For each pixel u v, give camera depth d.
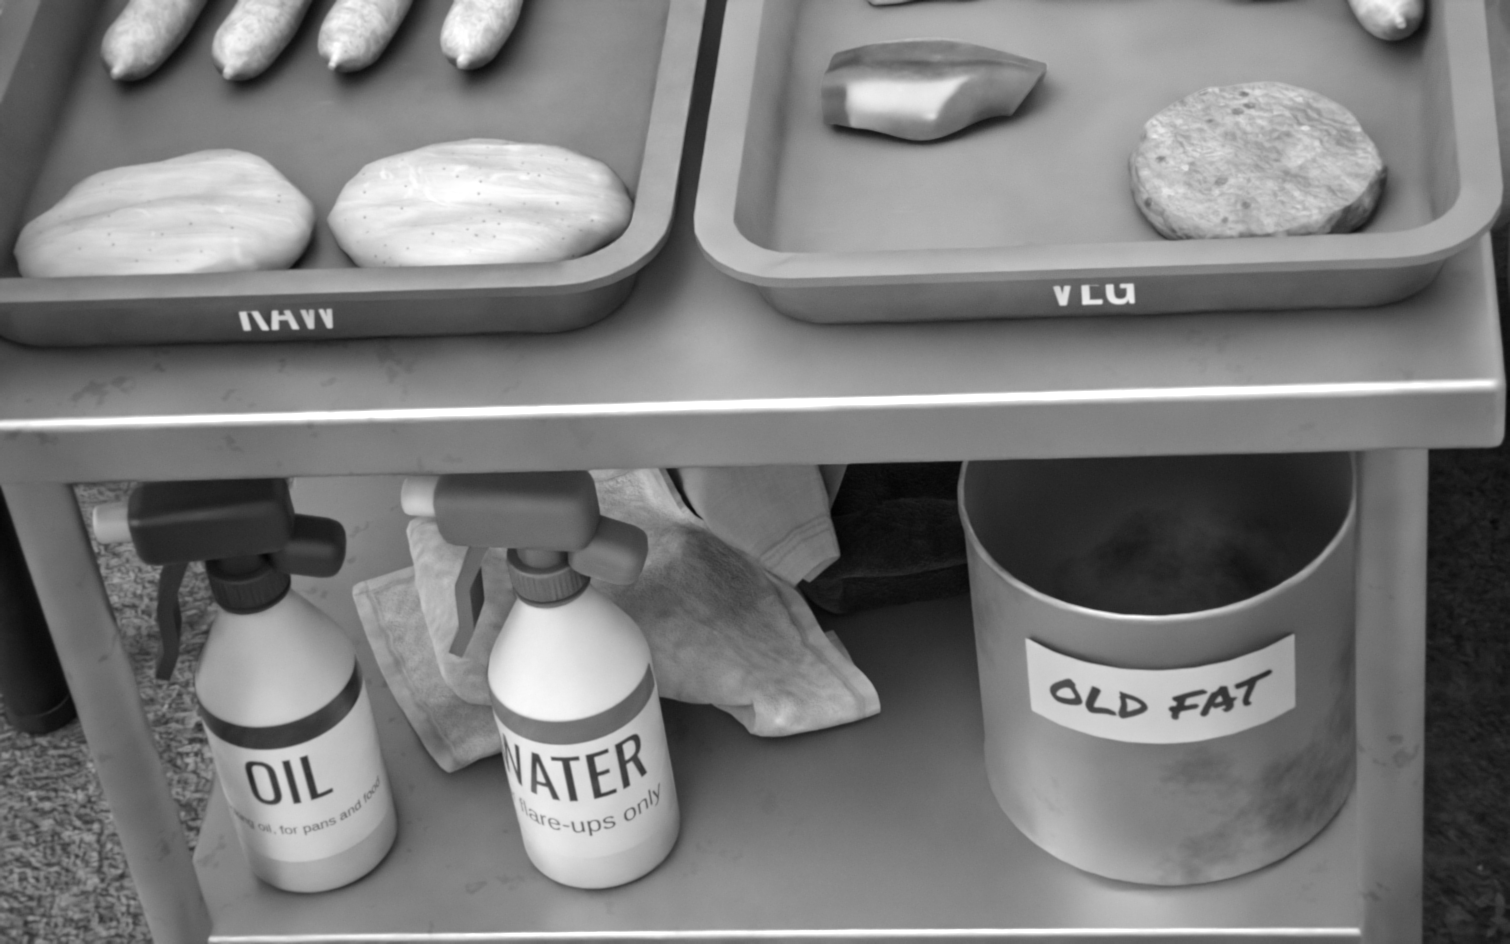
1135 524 1.538
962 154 1.326
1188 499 1.526
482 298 1.260
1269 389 1.217
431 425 1.258
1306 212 1.255
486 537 1.396
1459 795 1.661
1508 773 1.668
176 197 1.327
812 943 1.473
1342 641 1.431
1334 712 1.447
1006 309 1.248
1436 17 1.309
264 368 1.283
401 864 1.522
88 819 1.745
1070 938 1.457
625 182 1.336
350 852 1.503
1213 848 1.453
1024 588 1.385
